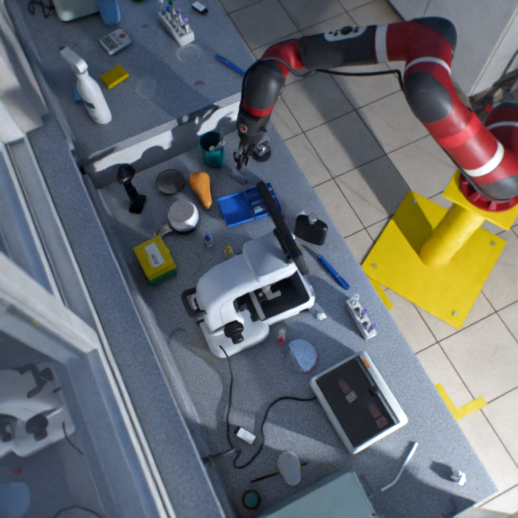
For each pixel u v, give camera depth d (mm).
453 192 1762
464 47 2416
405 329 2241
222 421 1373
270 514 1097
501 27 2165
